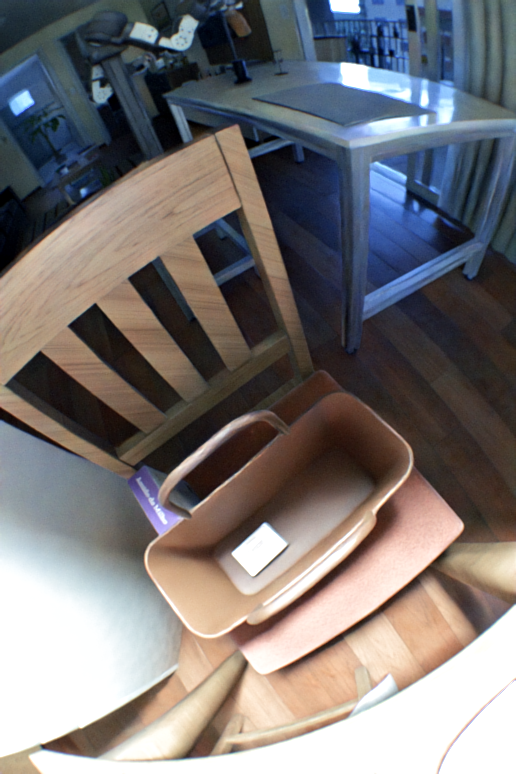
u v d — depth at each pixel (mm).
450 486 838
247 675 686
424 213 1397
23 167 2985
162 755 209
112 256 277
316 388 585
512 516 734
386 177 1606
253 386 1139
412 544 426
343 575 429
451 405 950
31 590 326
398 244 1321
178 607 286
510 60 417
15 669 227
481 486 809
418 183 1438
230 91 809
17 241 2334
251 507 467
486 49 460
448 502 818
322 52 1430
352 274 753
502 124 475
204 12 422
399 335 1109
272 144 1641
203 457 250
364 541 447
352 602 404
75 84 2447
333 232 1433
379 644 666
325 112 513
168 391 1205
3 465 327
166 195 267
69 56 2275
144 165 244
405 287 930
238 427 258
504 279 1121
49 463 415
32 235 2448
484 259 1191
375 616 713
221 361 1216
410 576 404
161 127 3197
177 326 1348
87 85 636
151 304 1454
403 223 1383
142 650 570
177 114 1249
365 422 371
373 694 369
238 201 314
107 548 530
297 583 191
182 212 288
